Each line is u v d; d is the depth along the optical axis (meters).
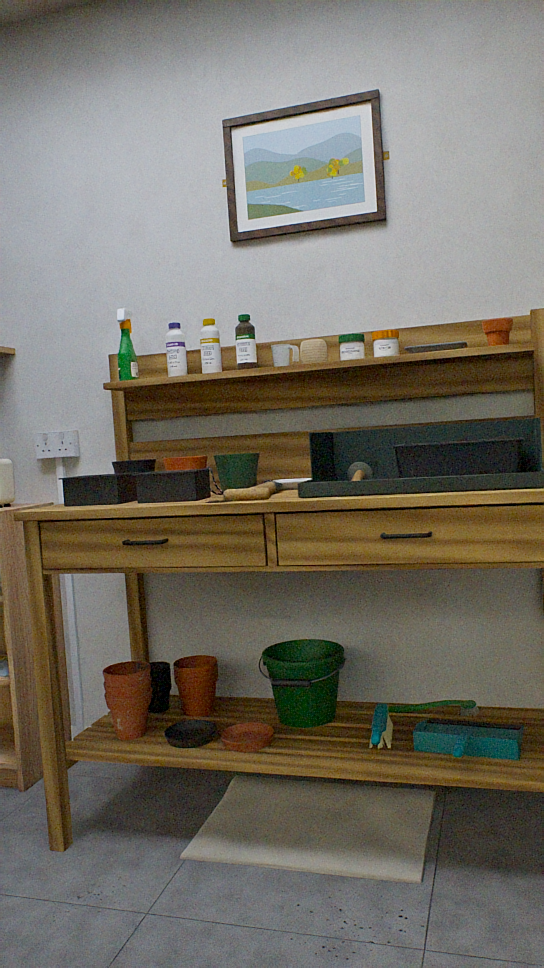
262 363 2.226
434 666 2.173
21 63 2.421
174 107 2.284
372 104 2.097
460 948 1.464
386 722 1.870
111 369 2.343
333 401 2.165
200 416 2.327
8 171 2.461
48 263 2.442
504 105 2.019
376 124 2.098
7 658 2.494
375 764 1.760
